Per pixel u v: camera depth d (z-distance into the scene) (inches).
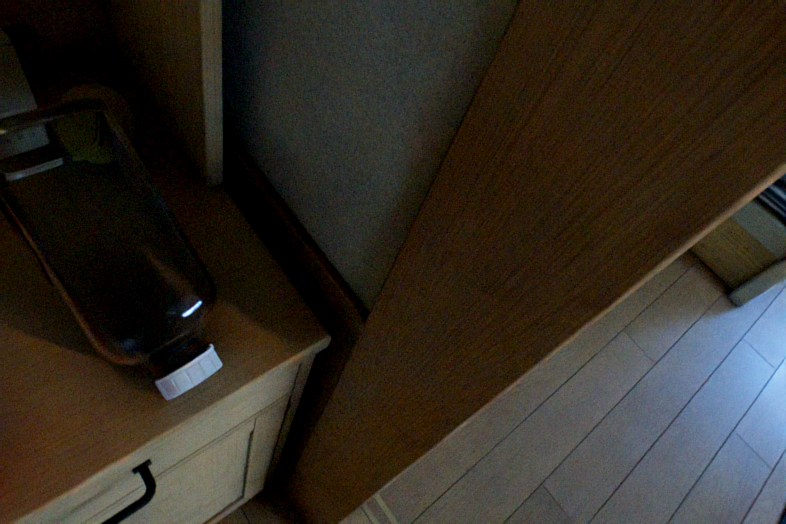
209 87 19.65
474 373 16.22
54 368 18.24
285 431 33.76
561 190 10.90
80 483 16.62
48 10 23.58
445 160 13.27
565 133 10.27
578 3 9.02
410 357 19.03
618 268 10.60
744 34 7.40
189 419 18.51
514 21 10.12
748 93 7.65
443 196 13.91
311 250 22.21
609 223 10.33
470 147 12.41
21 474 16.34
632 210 9.83
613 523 57.55
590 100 9.58
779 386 75.30
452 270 14.93
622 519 58.08
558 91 10.01
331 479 34.55
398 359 19.83
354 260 20.34
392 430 23.12
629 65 8.79
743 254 80.80
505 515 54.92
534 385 64.62
